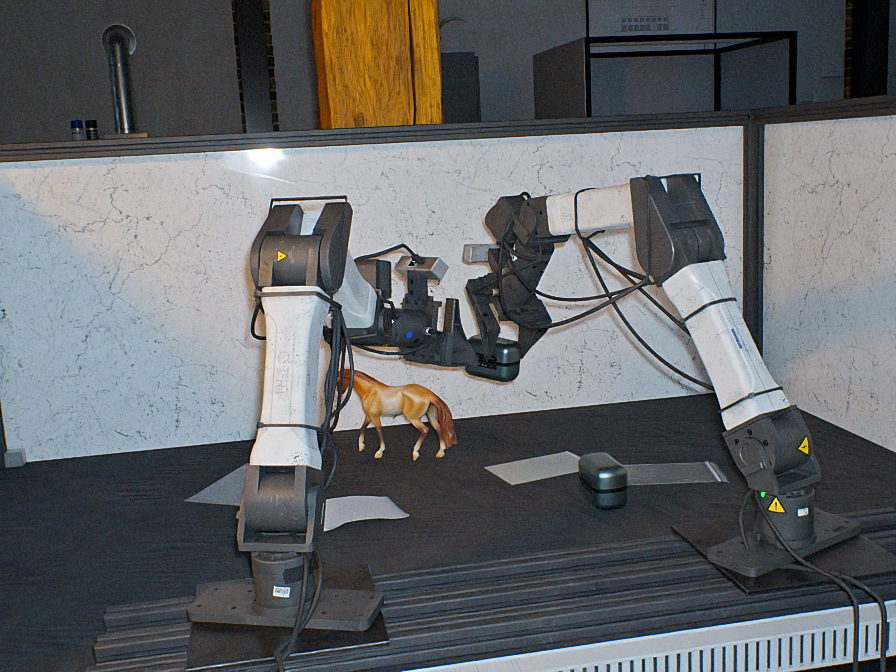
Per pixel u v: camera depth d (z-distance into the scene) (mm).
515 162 1844
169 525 1421
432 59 1976
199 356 1795
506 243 1454
